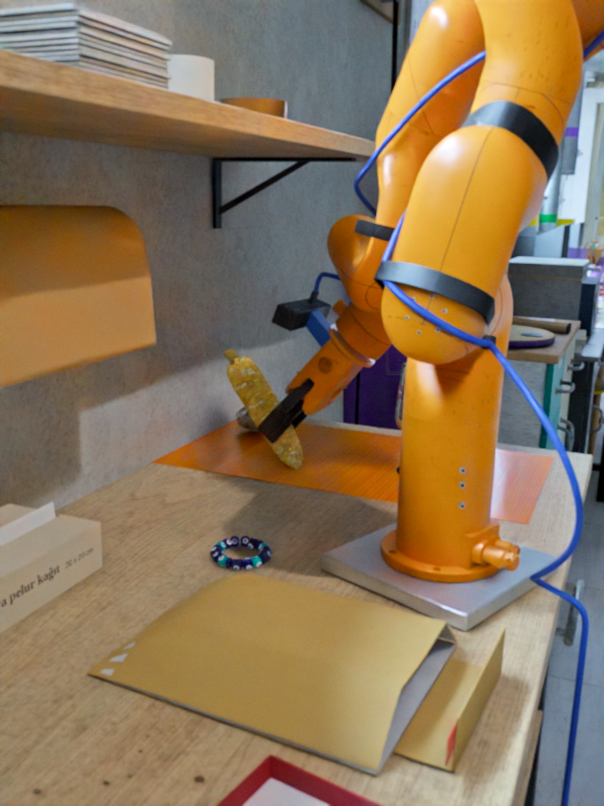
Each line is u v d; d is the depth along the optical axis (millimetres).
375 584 791
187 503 1019
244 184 1358
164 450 1218
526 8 656
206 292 1281
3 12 635
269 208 1458
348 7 1700
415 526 798
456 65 802
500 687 643
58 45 626
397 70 2058
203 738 575
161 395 1192
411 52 829
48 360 732
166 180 1139
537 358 2128
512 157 629
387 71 1986
